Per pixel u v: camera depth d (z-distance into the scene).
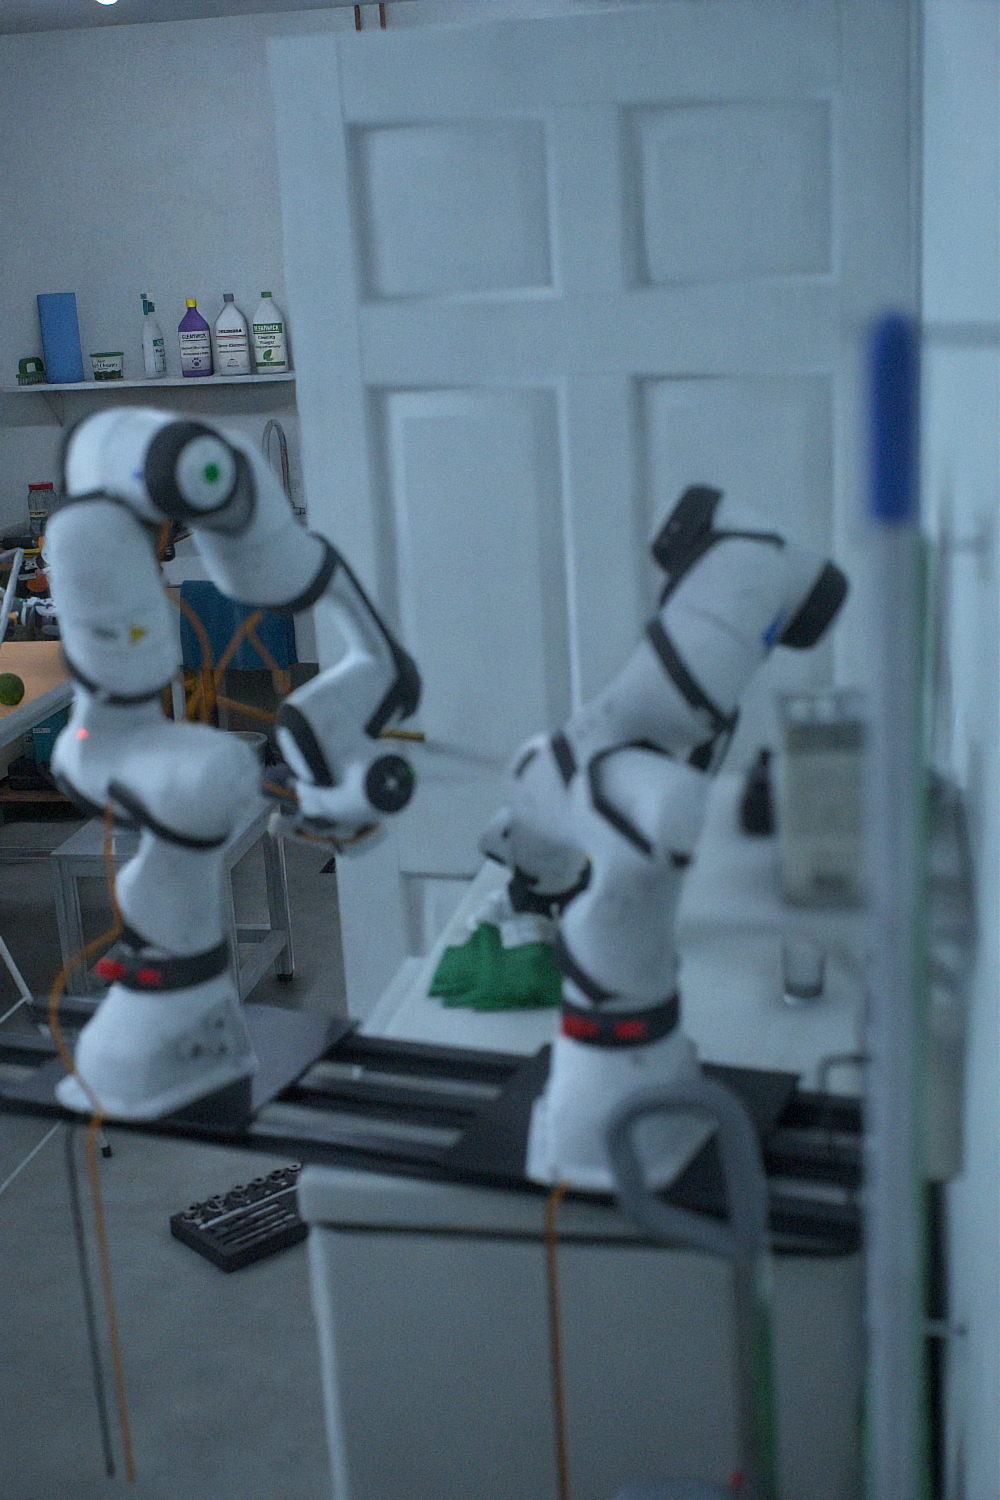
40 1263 3.425
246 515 1.996
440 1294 1.913
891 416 0.872
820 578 1.937
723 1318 1.861
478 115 2.681
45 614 4.029
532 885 2.259
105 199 6.063
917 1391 1.290
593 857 1.789
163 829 1.965
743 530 1.920
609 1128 1.531
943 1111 1.428
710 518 1.929
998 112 1.019
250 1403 2.975
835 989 2.288
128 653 1.916
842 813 1.272
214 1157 3.785
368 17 5.761
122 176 6.033
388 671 2.184
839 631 2.778
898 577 0.893
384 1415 1.965
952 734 1.643
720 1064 2.019
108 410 1.980
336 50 2.693
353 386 2.821
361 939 3.067
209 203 6.005
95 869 4.210
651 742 1.823
